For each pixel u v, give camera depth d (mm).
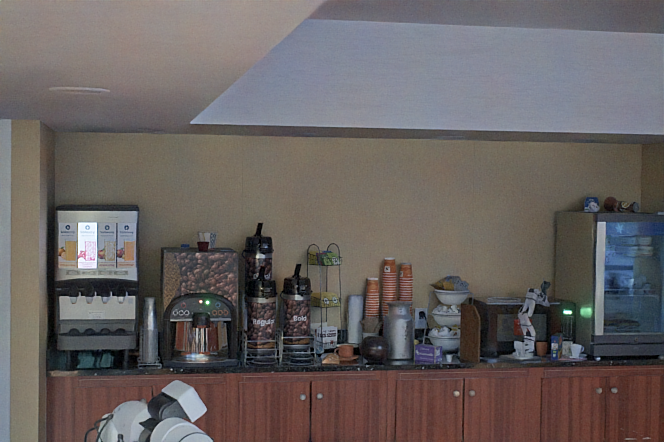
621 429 5979
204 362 5560
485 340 6120
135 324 5590
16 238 4904
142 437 2519
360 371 5715
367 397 5706
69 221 5365
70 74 2831
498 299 6307
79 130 5858
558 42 5351
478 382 5817
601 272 5957
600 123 5406
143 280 6122
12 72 2798
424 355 5859
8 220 4882
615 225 5975
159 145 6114
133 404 2613
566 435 5920
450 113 5261
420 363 5767
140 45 2217
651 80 5448
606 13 4841
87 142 6040
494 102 5300
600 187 6612
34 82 3071
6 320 4894
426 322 6238
